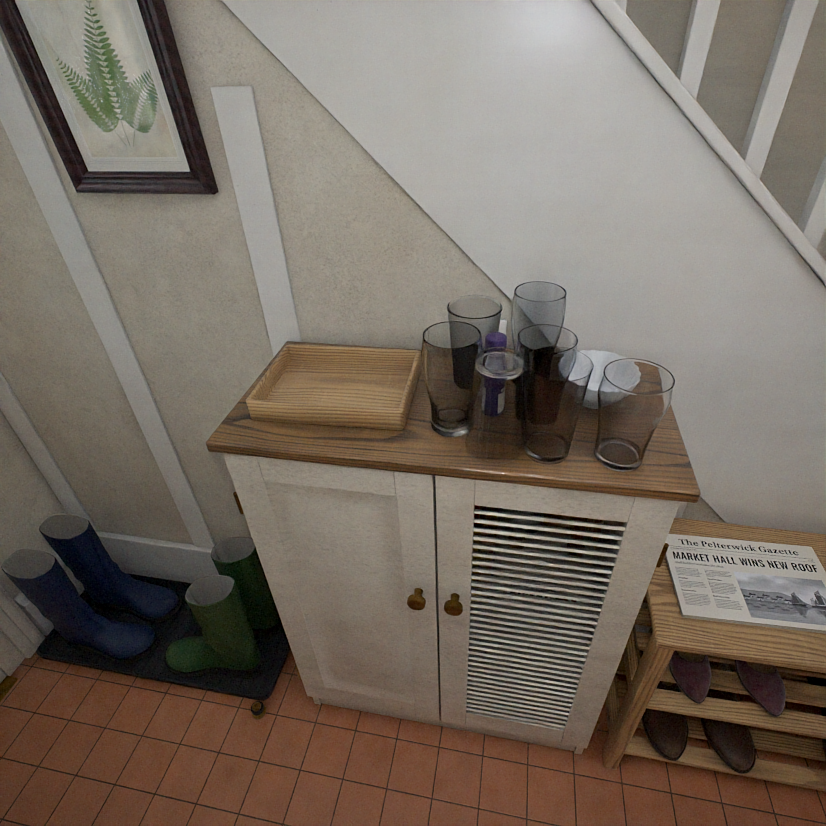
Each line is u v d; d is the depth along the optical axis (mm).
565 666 1027
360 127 810
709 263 831
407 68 751
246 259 993
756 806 1181
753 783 1217
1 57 849
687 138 737
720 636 908
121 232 1009
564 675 1060
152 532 1620
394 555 919
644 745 1200
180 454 1371
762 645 892
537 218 840
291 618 1110
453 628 1013
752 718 1028
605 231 832
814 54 1294
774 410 962
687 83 701
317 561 970
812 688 1070
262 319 1068
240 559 1328
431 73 749
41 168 953
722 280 843
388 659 1144
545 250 868
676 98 704
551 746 1291
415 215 882
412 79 758
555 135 766
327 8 727
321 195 892
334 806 1211
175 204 953
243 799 1229
